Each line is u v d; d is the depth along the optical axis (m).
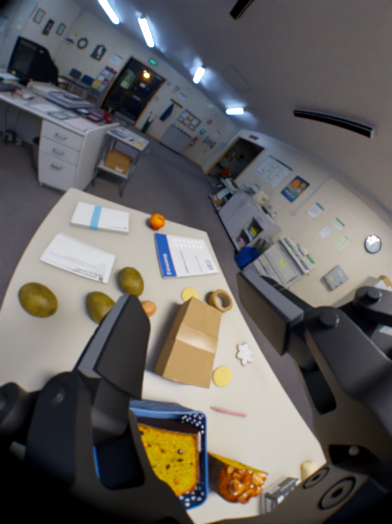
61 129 0.286
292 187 2.643
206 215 2.709
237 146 5.821
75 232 0.219
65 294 0.122
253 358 0.364
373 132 0.723
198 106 3.717
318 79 0.736
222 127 4.805
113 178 1.268
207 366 0.198
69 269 0.156
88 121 0.510
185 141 4.278
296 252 1.668
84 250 0.218
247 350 0.378
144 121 3.191
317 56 0.490
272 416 0.161
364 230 1.576
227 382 0.230
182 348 0.202
